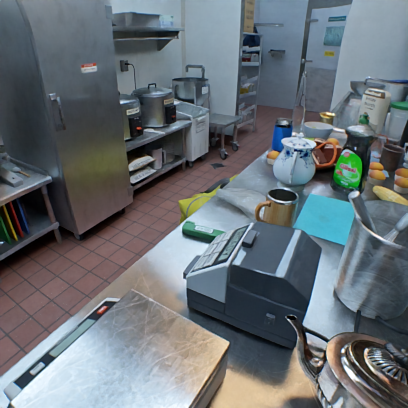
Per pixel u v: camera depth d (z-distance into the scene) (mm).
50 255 2021
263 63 6109
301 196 942
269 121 5273
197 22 3535
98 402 318
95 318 473
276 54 5877
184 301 567
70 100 1670
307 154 904
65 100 1641
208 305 516
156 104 2668
